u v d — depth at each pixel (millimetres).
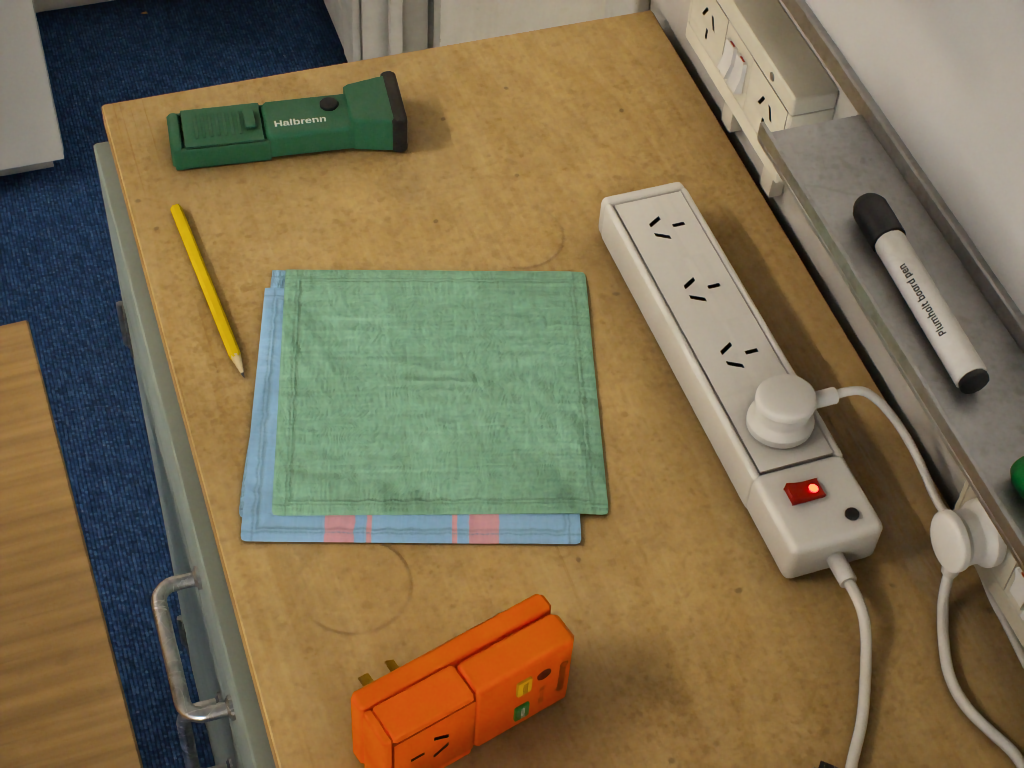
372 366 1068
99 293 2239
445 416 1045
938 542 945
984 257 929
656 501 1017
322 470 1014
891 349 896
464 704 856
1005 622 969
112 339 2189
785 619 968
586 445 1038
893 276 921
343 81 1247
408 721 846
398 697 854
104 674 1056
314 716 914
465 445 1032
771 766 909
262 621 950
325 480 1010
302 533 987
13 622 1077
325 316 1093
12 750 1020
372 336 1084
